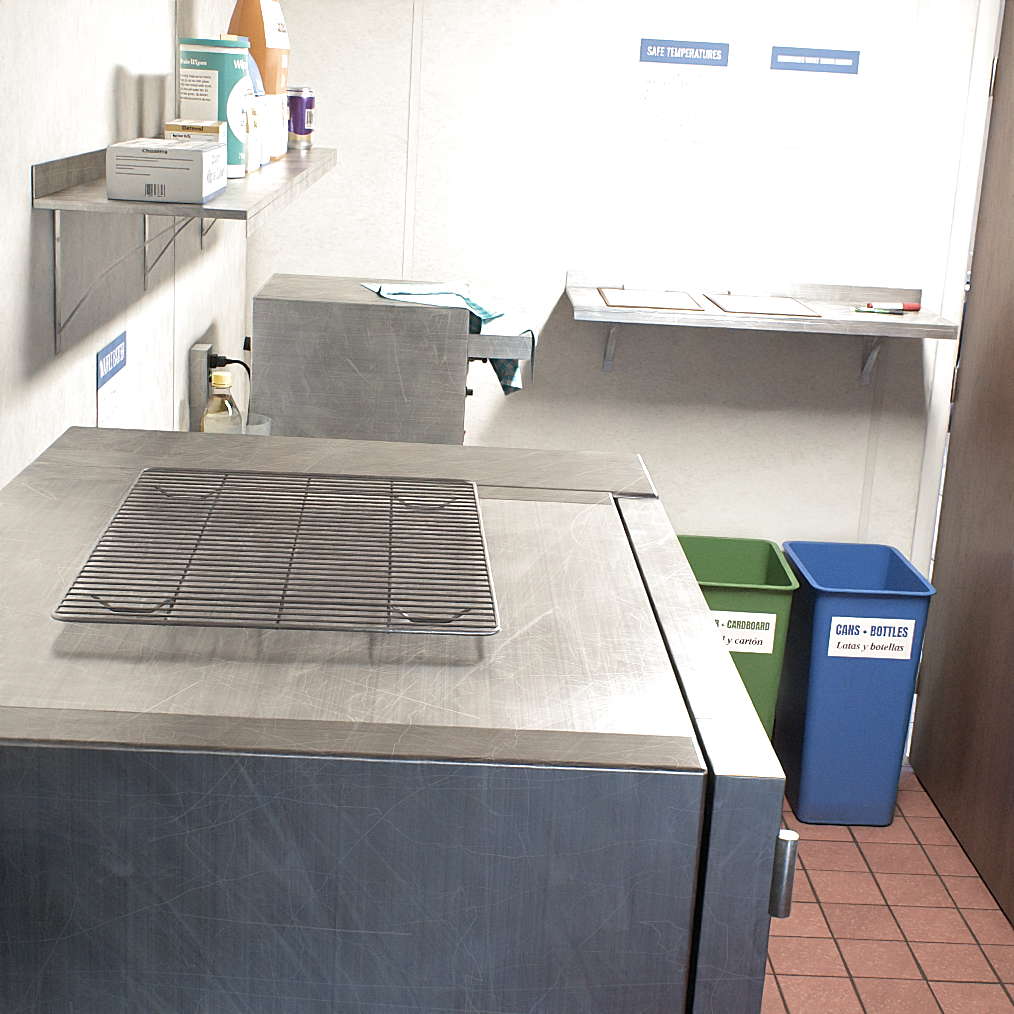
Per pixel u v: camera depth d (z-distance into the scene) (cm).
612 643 114.2
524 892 96.0
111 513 138.6
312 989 97.2
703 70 406.3
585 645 113.4
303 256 415.6
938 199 415.8
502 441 428.9
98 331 243.7
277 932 96.2
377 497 148.5
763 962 97.8
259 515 135.6
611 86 406.9
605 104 408.0
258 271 416.3
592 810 94.8
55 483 146.9
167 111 292.4
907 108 409.8
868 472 433.1
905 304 409.2
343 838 94.8
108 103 242.9
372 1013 97.7
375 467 159.3
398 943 96.6
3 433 193.8
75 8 219.5
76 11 220.1
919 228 417.5
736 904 96.8
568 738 97.5
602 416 427.8
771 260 418.7
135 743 93.4
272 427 326.1
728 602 396.8
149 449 161.2
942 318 400.0
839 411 429.0
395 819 94.6
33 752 93.1
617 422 428.3
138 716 97.1
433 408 325.9
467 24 402.4
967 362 418.9
